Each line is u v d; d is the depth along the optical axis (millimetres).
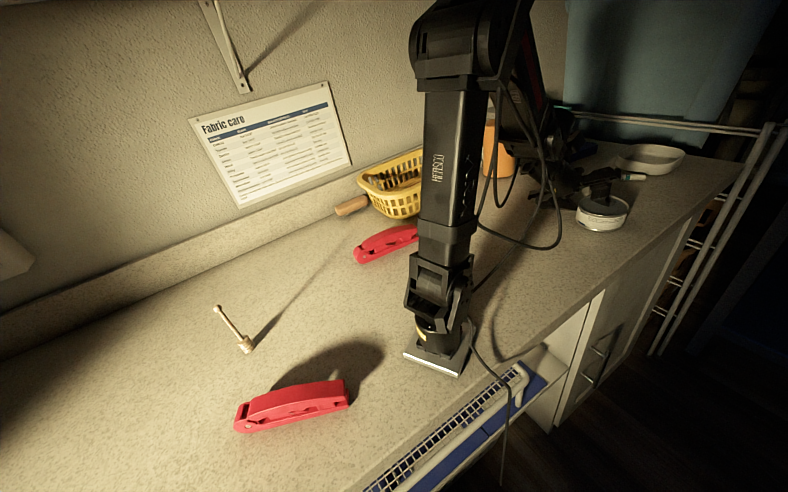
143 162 590
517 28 255
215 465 367
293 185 763
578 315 709
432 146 306
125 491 362
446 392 387
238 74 595
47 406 486
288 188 759
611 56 933
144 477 371
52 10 456
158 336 571
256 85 634
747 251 1596
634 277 730
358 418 381
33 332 599
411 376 413
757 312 1087
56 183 539
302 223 805
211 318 584
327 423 383
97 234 601
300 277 637
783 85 1471
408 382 407
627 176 699
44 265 578
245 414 379
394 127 849
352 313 527
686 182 657
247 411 382
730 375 1145
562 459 1033
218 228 699
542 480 999
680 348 1258
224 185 684
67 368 547
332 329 506
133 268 642
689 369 1187
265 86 643
